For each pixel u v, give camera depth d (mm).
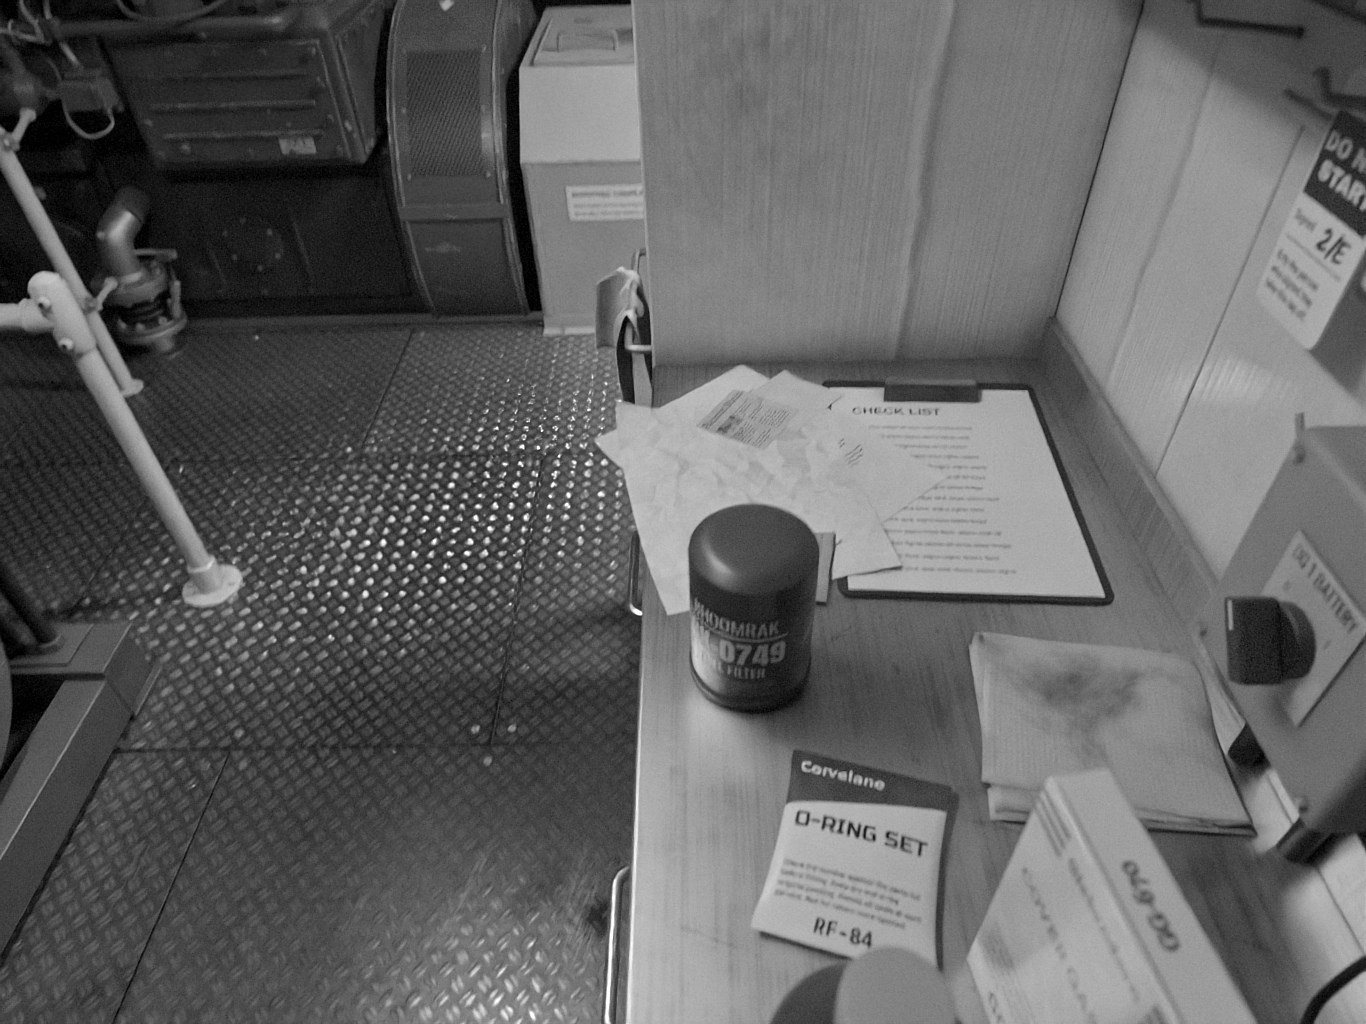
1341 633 451
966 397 946
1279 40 593
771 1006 517
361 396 2544
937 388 950
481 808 1577
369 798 1597
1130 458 802
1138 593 746
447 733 1695
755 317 989
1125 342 832
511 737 1685
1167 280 755
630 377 1336
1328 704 465
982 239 929
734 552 598
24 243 2635
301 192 2590
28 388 2619
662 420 941
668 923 554
